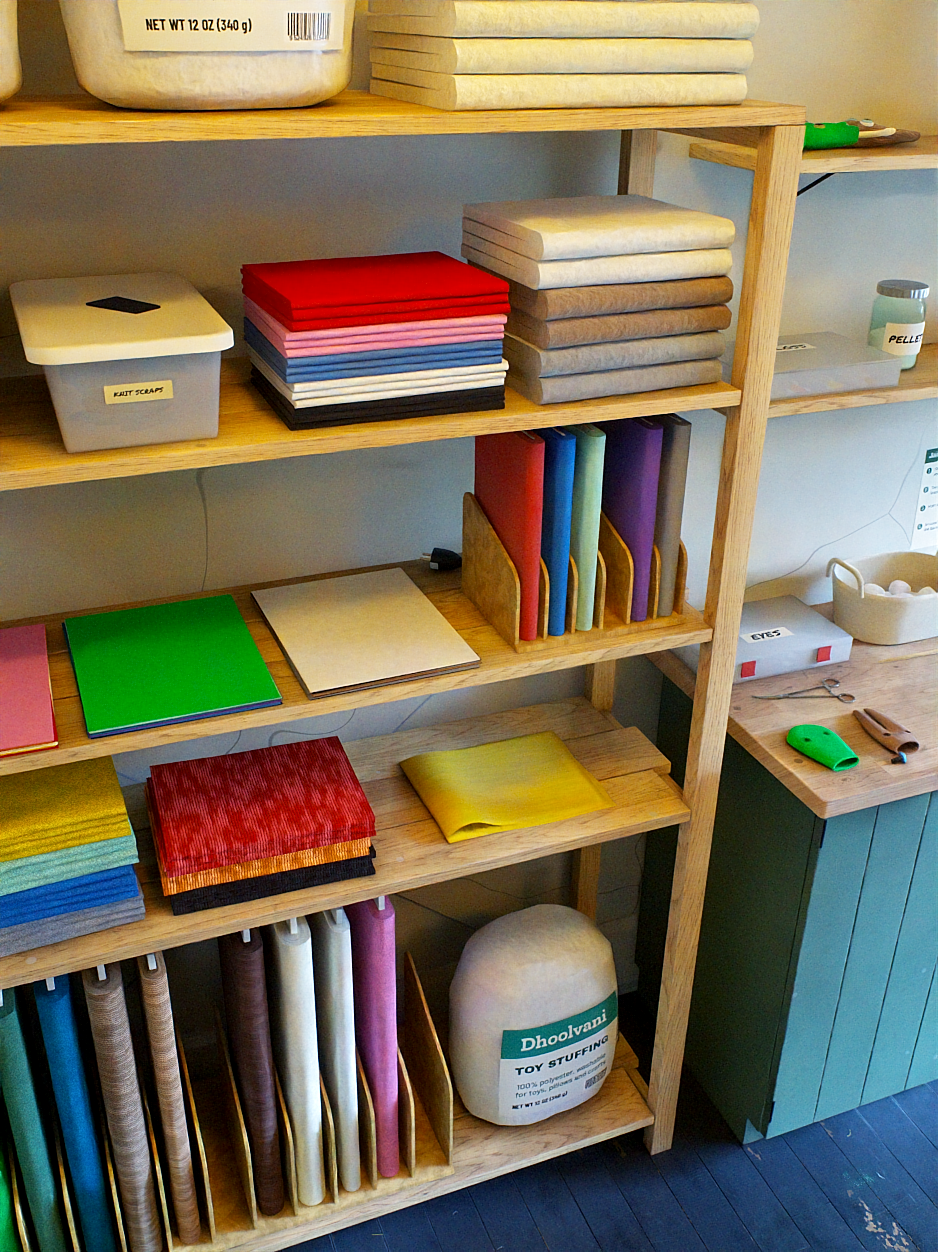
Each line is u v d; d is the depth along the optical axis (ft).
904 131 5.706
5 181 4.827
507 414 4.661
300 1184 6.325
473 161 5.486
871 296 6.621
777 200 4.657
